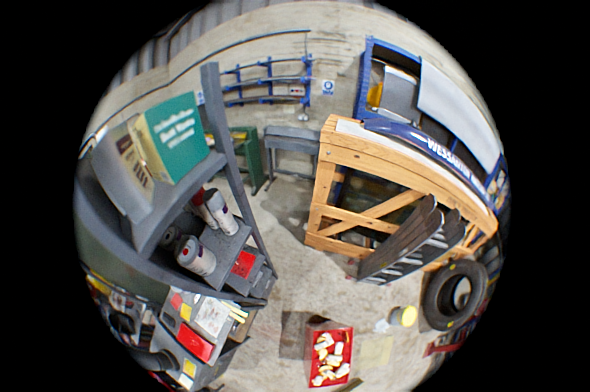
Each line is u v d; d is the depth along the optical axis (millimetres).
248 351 818
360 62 805
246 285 659
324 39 685
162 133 144
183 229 499
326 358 454
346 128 632
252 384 472
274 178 2534
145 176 168
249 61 1111
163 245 313
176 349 266
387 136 650
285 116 1723
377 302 1153
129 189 110
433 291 840
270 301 1250
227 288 635
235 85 1239
